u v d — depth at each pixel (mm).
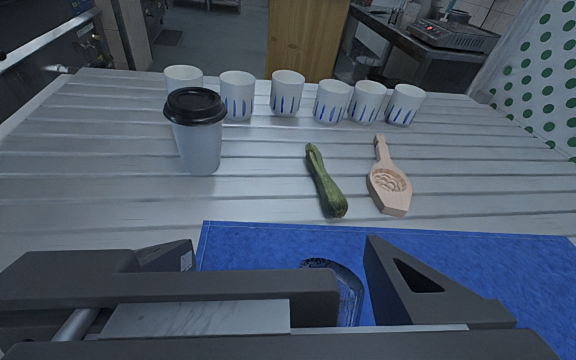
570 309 354
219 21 4679
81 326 58
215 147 427
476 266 385
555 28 712
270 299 60
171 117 368
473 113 826
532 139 743
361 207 450
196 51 3400
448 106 847
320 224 410
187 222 379
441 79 2285
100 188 404
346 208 404
